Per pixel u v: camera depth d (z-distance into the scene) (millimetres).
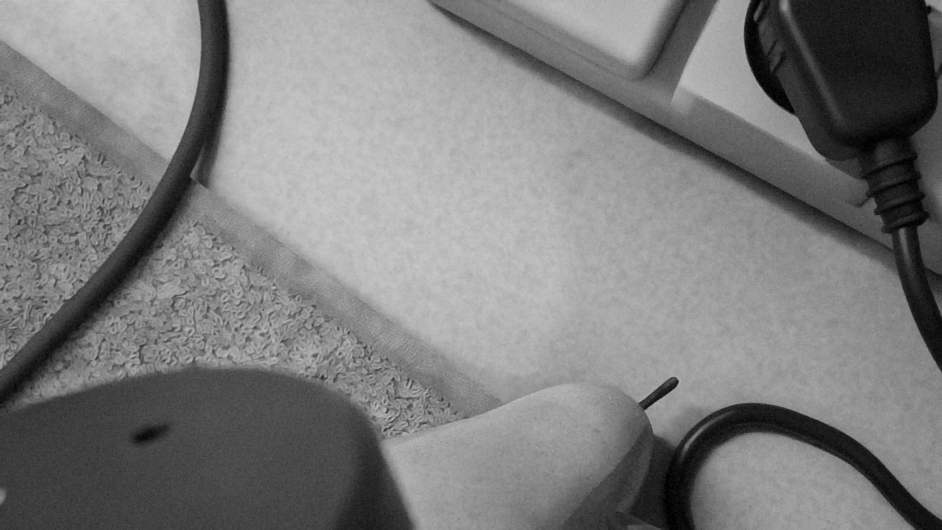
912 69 258
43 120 300
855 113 258
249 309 306
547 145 314
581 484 272
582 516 272
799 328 321
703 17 291
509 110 312
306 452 71
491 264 314
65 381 304
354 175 310
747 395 321
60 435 85
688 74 277
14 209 301
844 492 325
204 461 74
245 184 308
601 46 278
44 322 303
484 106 312
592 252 316
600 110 314
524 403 282
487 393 312
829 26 256
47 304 303
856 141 260
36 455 83
